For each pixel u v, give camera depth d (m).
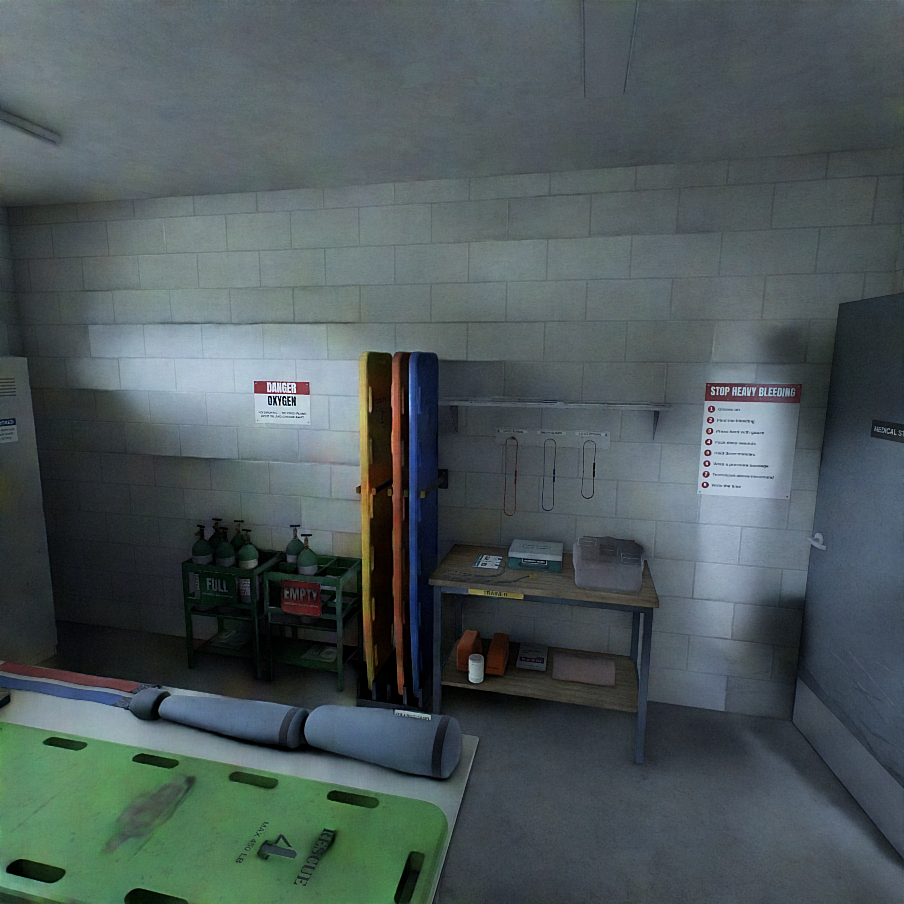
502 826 2.258
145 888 1.106
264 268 3.239
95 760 1.455
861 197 2.529
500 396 3.007
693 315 2.759
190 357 3.440
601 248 2.808
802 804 2.391
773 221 2.621
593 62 1.680
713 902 1.953
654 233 2.743
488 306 2.980
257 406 3.380
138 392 3.564
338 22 1.591
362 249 3.089
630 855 2.133
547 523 3.086
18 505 3.243
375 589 2.995
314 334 3.231
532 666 2.924
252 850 1.192
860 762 2.369
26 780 1.386
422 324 3.076
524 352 2.973
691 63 1.792
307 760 1.524
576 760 2.636
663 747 2.732
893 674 2.185
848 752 2.450
